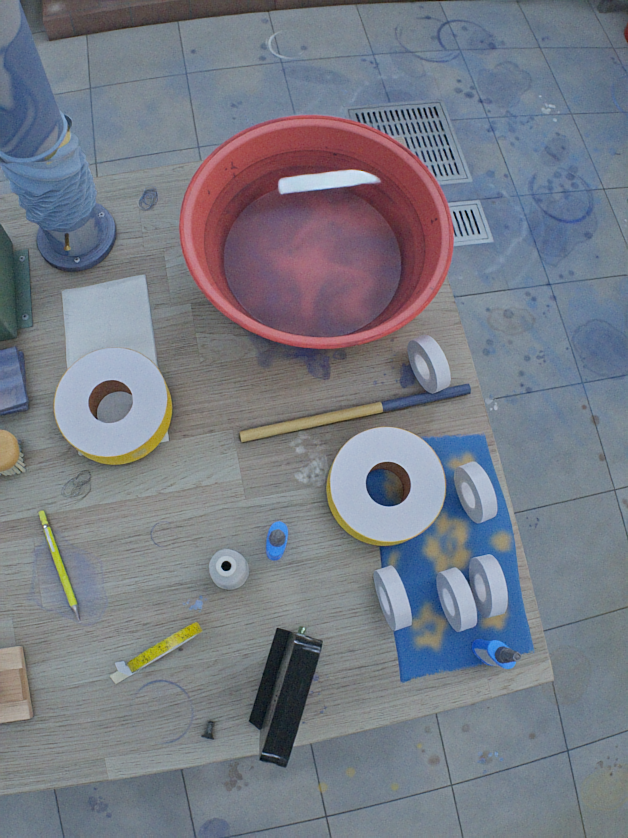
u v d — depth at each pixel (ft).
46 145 2.177
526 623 2.625
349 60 6.608
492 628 2.611
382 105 6.469
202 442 2.725
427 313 2.957
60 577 2.510
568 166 6.457
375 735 4.902
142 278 2.895
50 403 2.719
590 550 5.411
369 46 6.688
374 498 2.717
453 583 2.433
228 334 2.859
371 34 6.740
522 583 2.669
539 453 5.603
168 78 6.378
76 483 2.637
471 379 2.889
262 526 2.654
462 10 6.968
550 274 6.085
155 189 3.027
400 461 2.610
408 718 2.497
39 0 6.596
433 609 2.615
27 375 2.743
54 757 2.353
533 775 4.891
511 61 6.801
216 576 2.397
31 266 2.878
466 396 2.866
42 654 2.453
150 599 2.544
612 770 4.935
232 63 6.485
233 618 2.550
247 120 6.293
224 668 2.497
